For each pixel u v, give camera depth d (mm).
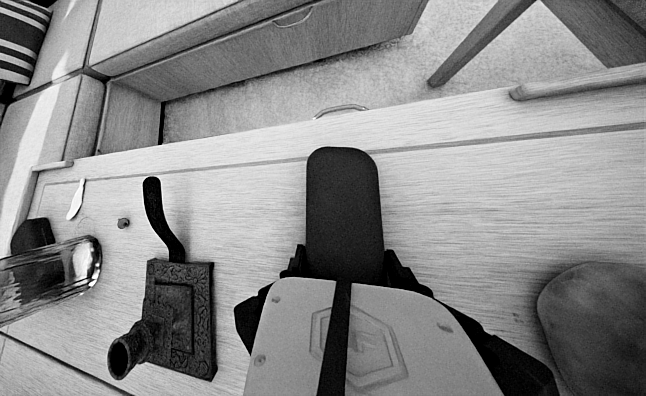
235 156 279
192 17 537
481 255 163
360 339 95
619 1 222
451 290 165
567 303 128
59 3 996
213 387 214
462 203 176
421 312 105
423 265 175
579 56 524
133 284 289
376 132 218
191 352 217
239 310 148
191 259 264
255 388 85
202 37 586
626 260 136
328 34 625
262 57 720
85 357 288
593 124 158
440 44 659
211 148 299
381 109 222
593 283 126
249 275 230
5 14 829
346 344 89
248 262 234
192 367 216
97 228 350
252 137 277
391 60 707
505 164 172
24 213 445
